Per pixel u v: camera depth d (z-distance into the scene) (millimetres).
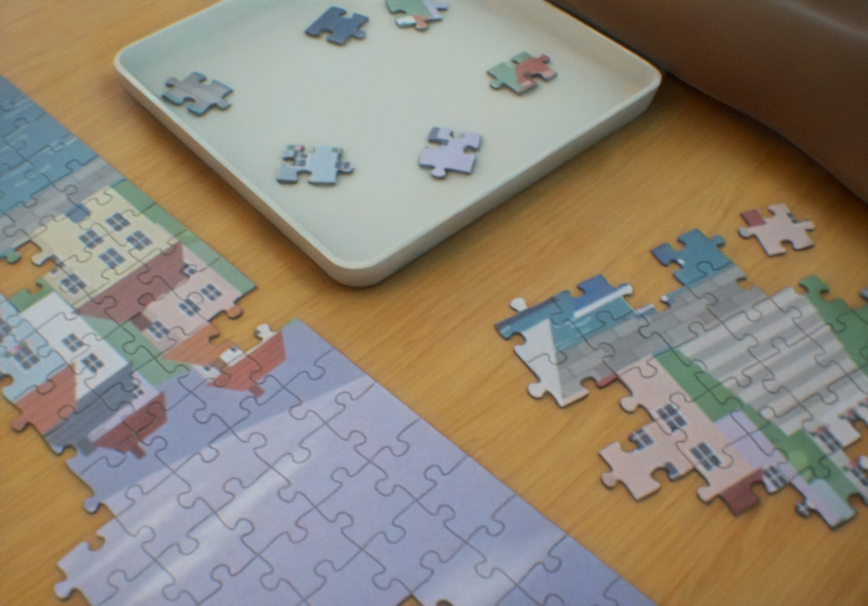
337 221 463
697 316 428
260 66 536
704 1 481
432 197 472
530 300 437
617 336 422
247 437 391
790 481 378
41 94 529
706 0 480
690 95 525
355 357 418
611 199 476
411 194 474
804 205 474
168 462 384
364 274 425
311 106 514
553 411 401
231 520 368
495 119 508
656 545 363
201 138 471
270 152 493
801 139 467
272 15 563
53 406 400
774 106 470
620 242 458
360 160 489
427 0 569
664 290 440
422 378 411
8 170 488
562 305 433
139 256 451
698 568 357
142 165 492
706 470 381
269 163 488
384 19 562
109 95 527
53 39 560
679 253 451
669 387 405
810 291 437
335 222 462
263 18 561
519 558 359
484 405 403
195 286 440
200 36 543
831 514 368
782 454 385
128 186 480
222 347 419
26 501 375
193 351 417
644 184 482
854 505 372
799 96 460
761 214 470
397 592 351
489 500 374
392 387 408
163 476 380
